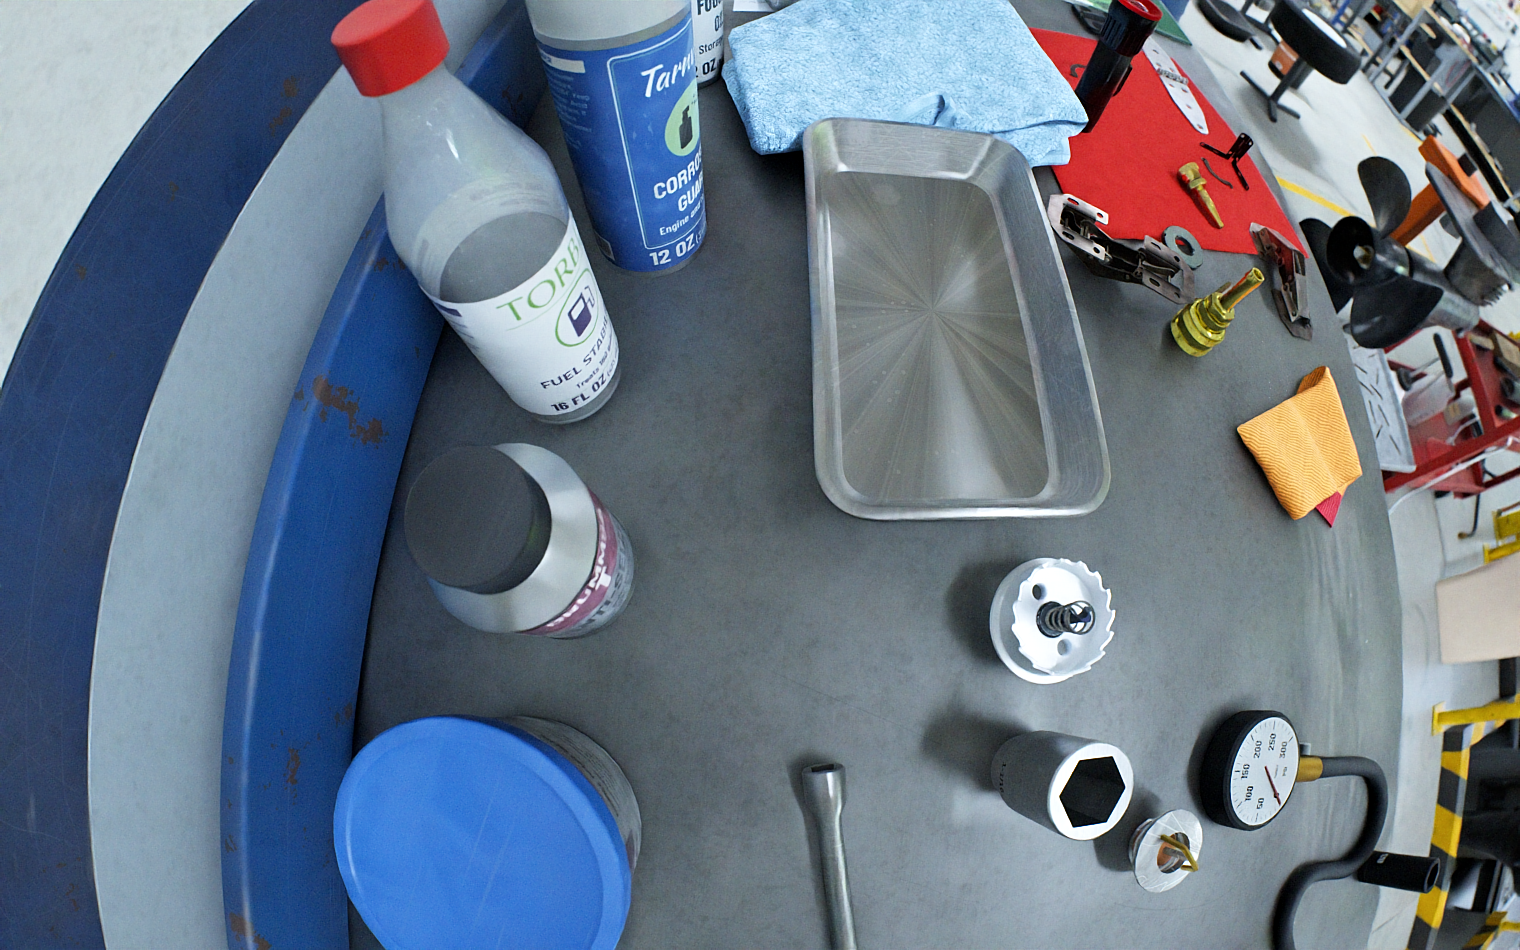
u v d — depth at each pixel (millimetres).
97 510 111
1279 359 309
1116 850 205
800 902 203
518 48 322
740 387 292
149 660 127
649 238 286
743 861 211
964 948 191
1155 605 251
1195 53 465
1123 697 234
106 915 67
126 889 82
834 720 235
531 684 238
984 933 193
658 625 250
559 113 221
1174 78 425
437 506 158
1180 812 190
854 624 250
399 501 267
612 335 267
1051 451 268
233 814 137
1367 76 2549
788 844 214
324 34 180
